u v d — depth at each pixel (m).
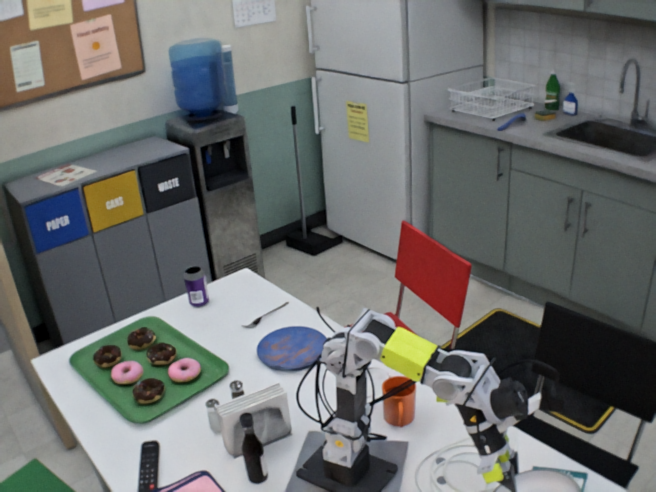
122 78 2.985
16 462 2.327
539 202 2.852
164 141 3.089
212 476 1.315
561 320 1.663
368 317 1.093
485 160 3.020
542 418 2.415
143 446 1.384
